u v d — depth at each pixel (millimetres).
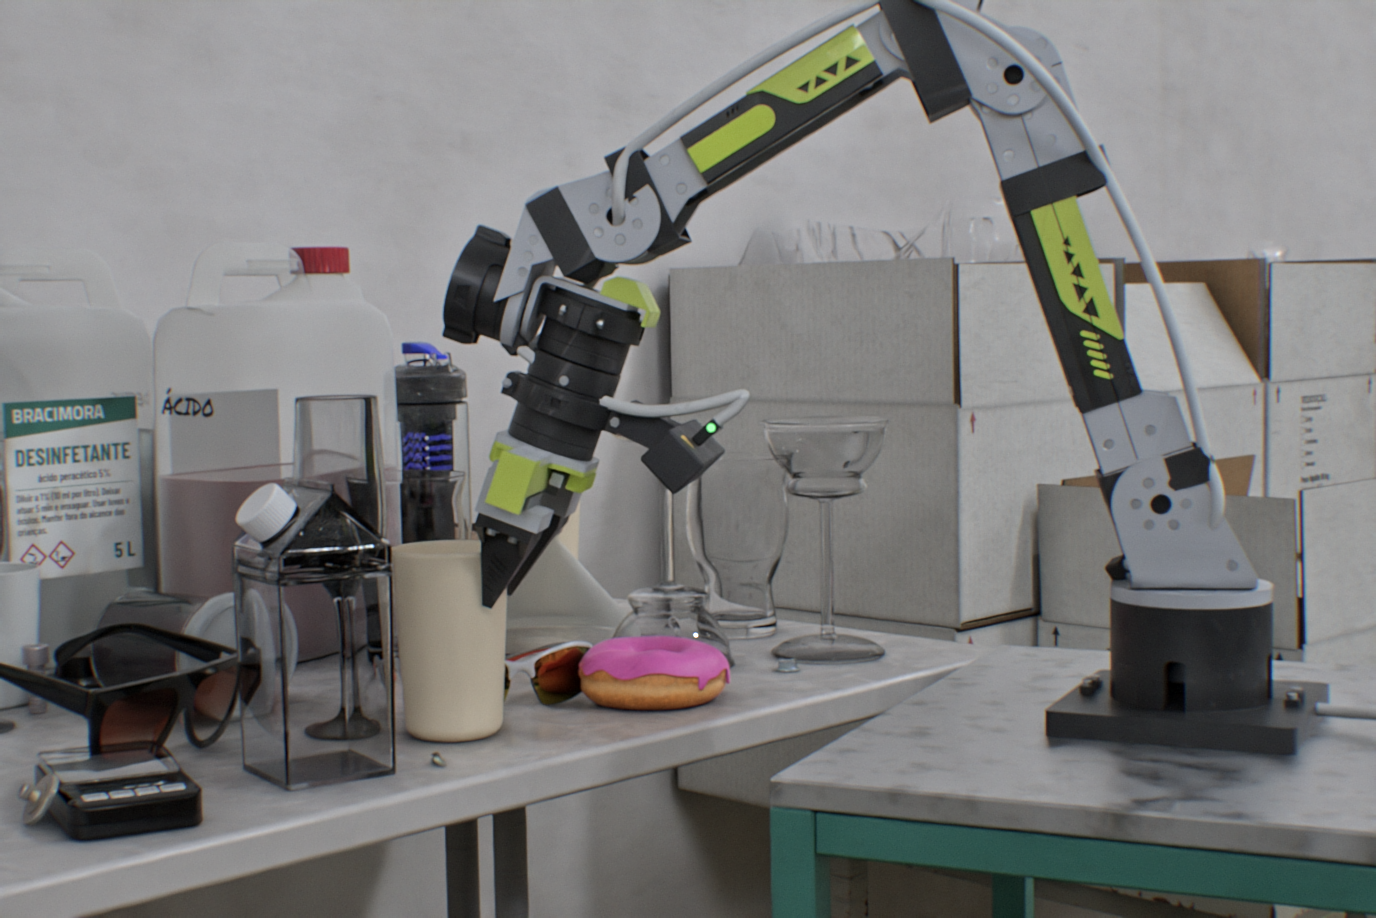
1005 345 1976
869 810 1054
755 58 1160
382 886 1969
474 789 1154
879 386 1988
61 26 1687
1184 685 1230
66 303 1701
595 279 1270
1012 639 2009
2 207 1656
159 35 1753
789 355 2068
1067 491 1977
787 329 2067
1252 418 2318
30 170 1672
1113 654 1191
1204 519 1153
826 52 1166
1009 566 1995
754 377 2104
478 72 2010
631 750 1244
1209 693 1149
